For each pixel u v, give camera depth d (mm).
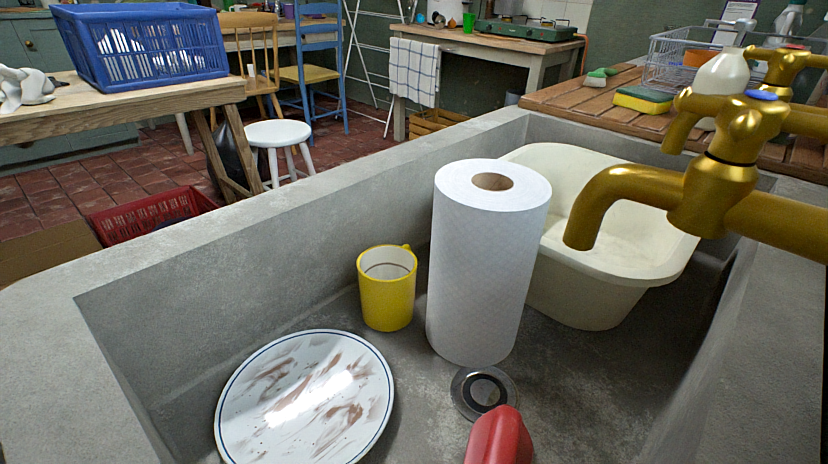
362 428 412
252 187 1656
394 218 633
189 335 437
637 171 239
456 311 451
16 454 231
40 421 247
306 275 536
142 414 329
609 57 2258
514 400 459
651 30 2077
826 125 179
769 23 1775
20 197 2113
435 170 667
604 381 487
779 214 199
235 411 420
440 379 480
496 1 2324
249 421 417
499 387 474
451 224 398
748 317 350
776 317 352
